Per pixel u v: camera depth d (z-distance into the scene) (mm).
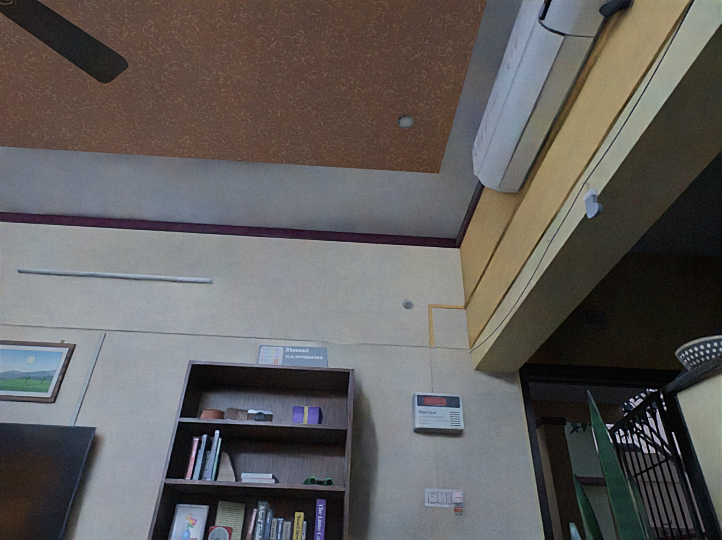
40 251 3117
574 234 1717
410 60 2183
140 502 2384
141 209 3170
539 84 1674
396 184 2888
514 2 1962
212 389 2697
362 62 2200
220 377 2629
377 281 3127
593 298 3158
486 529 2399
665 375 2893
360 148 2640
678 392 1129
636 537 1073
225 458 2303
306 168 2800
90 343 2813
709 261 3370
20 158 2811
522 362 2717
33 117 2535
